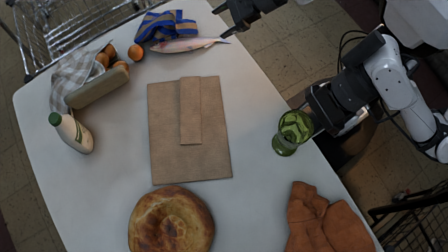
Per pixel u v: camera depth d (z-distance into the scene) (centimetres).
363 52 52.9
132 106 87.8
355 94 57.3
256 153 83.4
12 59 193.9
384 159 170.1
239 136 84.9
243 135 85.0
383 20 74.4
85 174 81.4
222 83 90.0
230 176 81.1
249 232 76.8
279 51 192.6
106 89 80.6
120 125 86.0
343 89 58.6
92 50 85.2
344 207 74.2
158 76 90.8
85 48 94.1
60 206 78.3
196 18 97.6
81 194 79.6
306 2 75.5
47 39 150.6
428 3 52.7
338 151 154.4
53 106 84.6
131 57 88.9
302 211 71.5
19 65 191.9
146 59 92.7
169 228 75.8
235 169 82.1
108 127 85.8
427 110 56.2
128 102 88.2
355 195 163.7
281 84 185.1
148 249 71.6
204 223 73.3
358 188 164.9
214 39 93.7
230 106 87.7
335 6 206.2
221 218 78.0
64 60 92.3
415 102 53.6
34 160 82.4
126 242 75.7
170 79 90.4
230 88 89.5
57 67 91.3
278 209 78.7
